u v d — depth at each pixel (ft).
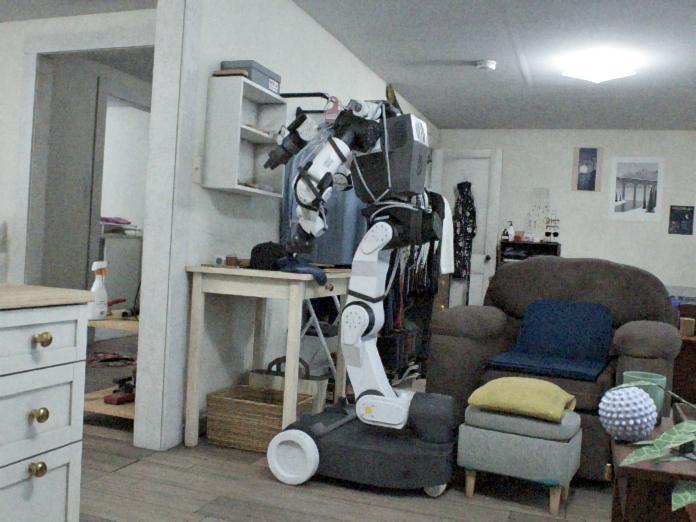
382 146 8.479
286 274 9.112
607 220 22.758
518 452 7.930
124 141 23.755
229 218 10.866
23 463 4.709
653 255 22.268
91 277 17.942
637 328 8.730
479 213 23.067
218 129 9.939
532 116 21.470
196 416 9.742
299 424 8.616
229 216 10.862
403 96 19.819
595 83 17.001
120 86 18.549
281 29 12.189
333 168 8.070
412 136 8.449
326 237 12.362
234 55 10.688
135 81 19.233
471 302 23.160
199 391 9.780
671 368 9.087
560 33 13.414
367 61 16.336
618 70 14.815
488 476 9.151
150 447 9.463
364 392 8.789
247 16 10.995
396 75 17.485
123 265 22.651
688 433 2.760
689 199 21.904
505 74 16.729
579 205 23.065
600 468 8.598
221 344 10.867
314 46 13.633
